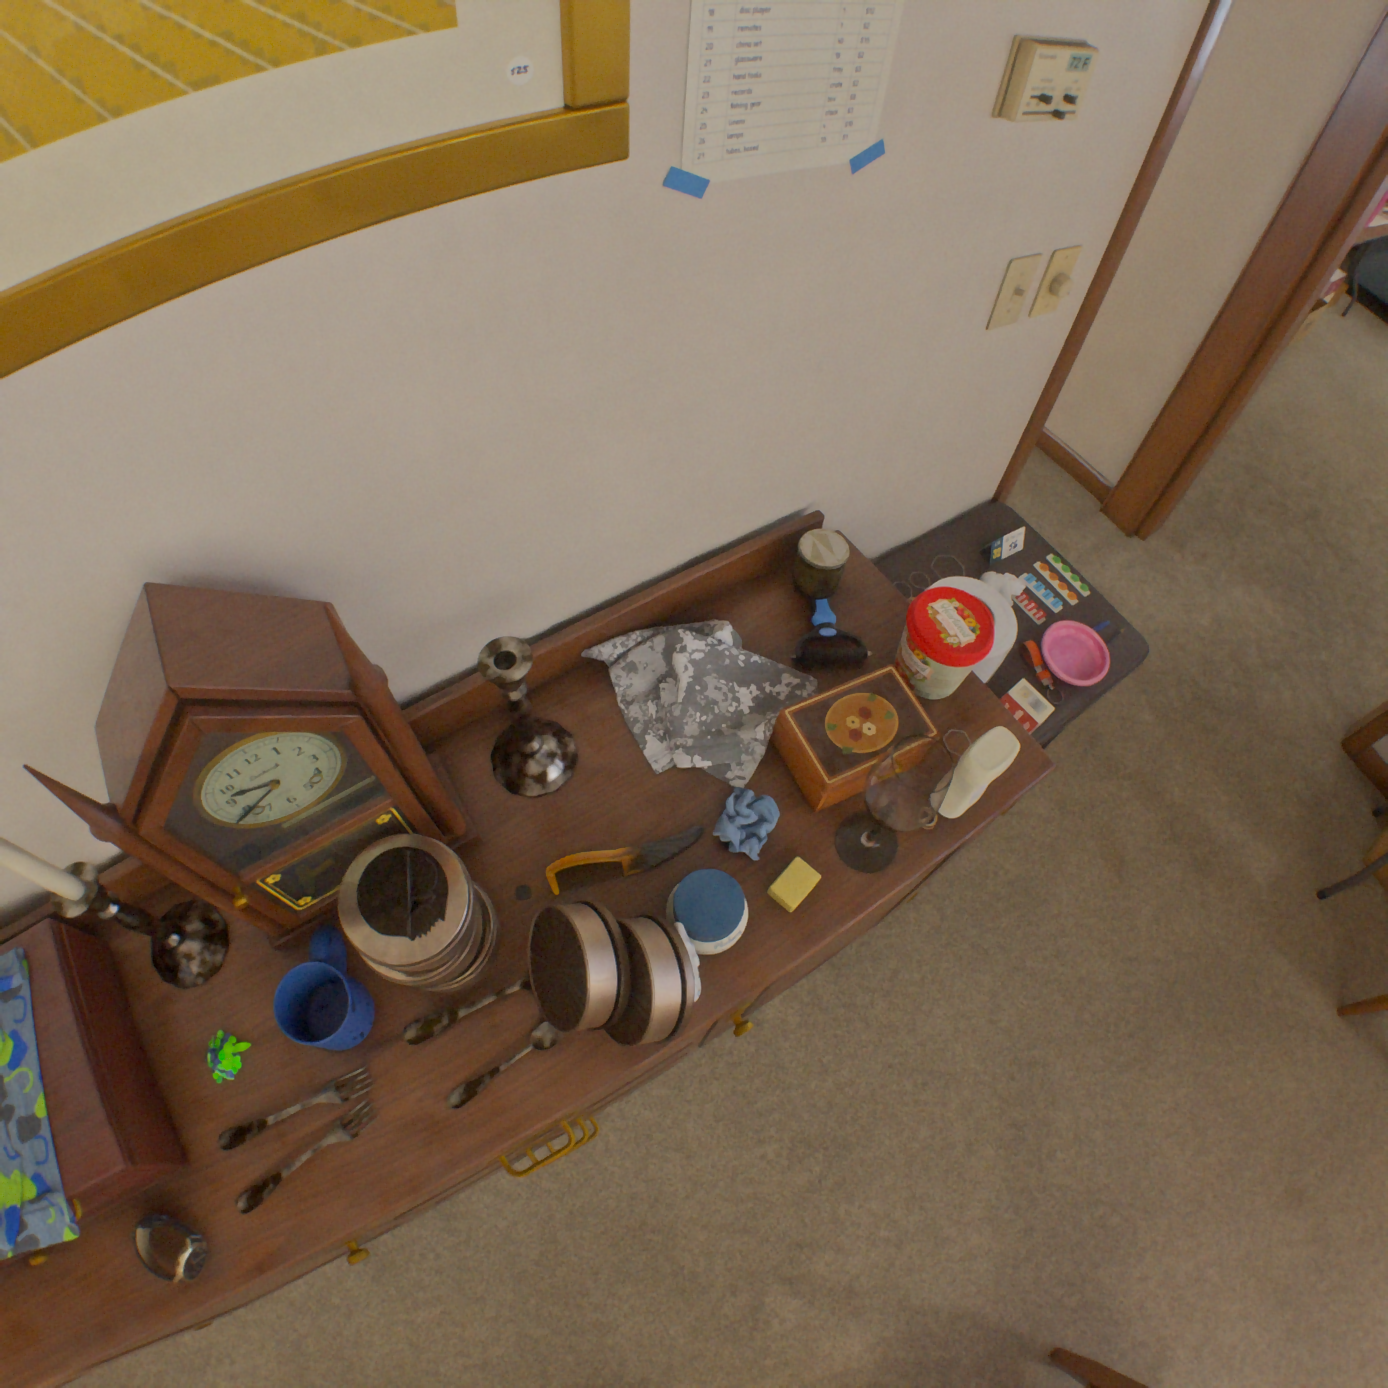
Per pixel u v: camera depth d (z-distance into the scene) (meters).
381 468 0.606
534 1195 1.335
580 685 0.956
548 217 0.513
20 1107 0.533
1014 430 1.260
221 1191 0.617
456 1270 1.242
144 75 0.279
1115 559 2.321
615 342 0.649
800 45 0.492
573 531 0.821
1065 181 0.793
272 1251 0.594
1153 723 1.999
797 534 1.032
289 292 0.443
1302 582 2.359
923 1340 1.211
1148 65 0.690
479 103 0.398
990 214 0.776
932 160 0.665
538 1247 1.282
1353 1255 1.250
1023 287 0.920
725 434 0.840
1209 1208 1.335
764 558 1.031
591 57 0.399
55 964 0.611
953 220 0.753
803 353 0.803
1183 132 1.566
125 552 0.503
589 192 0.514
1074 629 1.227
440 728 0.889
